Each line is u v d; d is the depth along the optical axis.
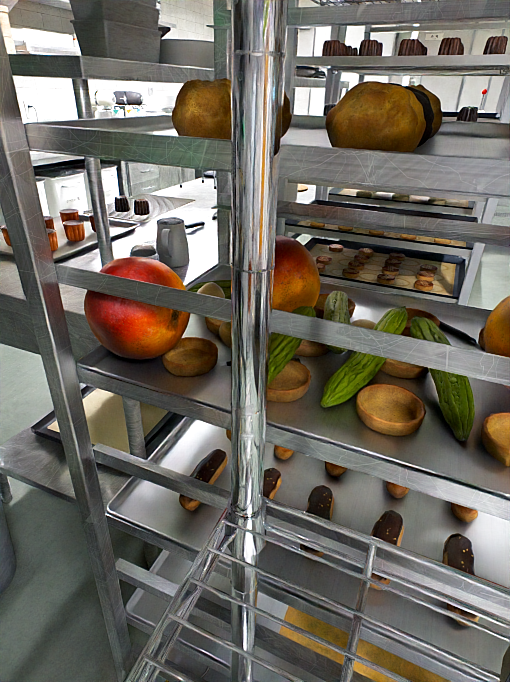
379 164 0.291
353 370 0.498
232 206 0.233
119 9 0.859
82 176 3.399
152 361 0.562
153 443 1.513
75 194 3.374
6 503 1.529
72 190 3.339
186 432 0.823
